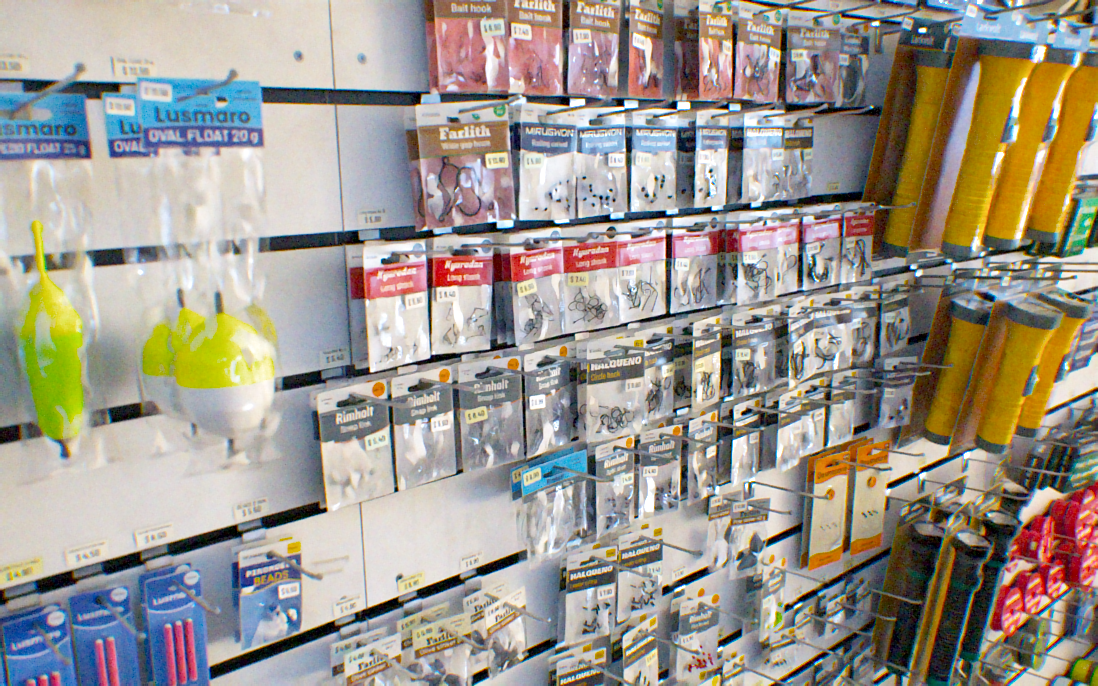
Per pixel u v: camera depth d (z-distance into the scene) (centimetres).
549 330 85.0
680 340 100.0
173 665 66.6
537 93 81.3
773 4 104.6
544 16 80.4
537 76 81.0
